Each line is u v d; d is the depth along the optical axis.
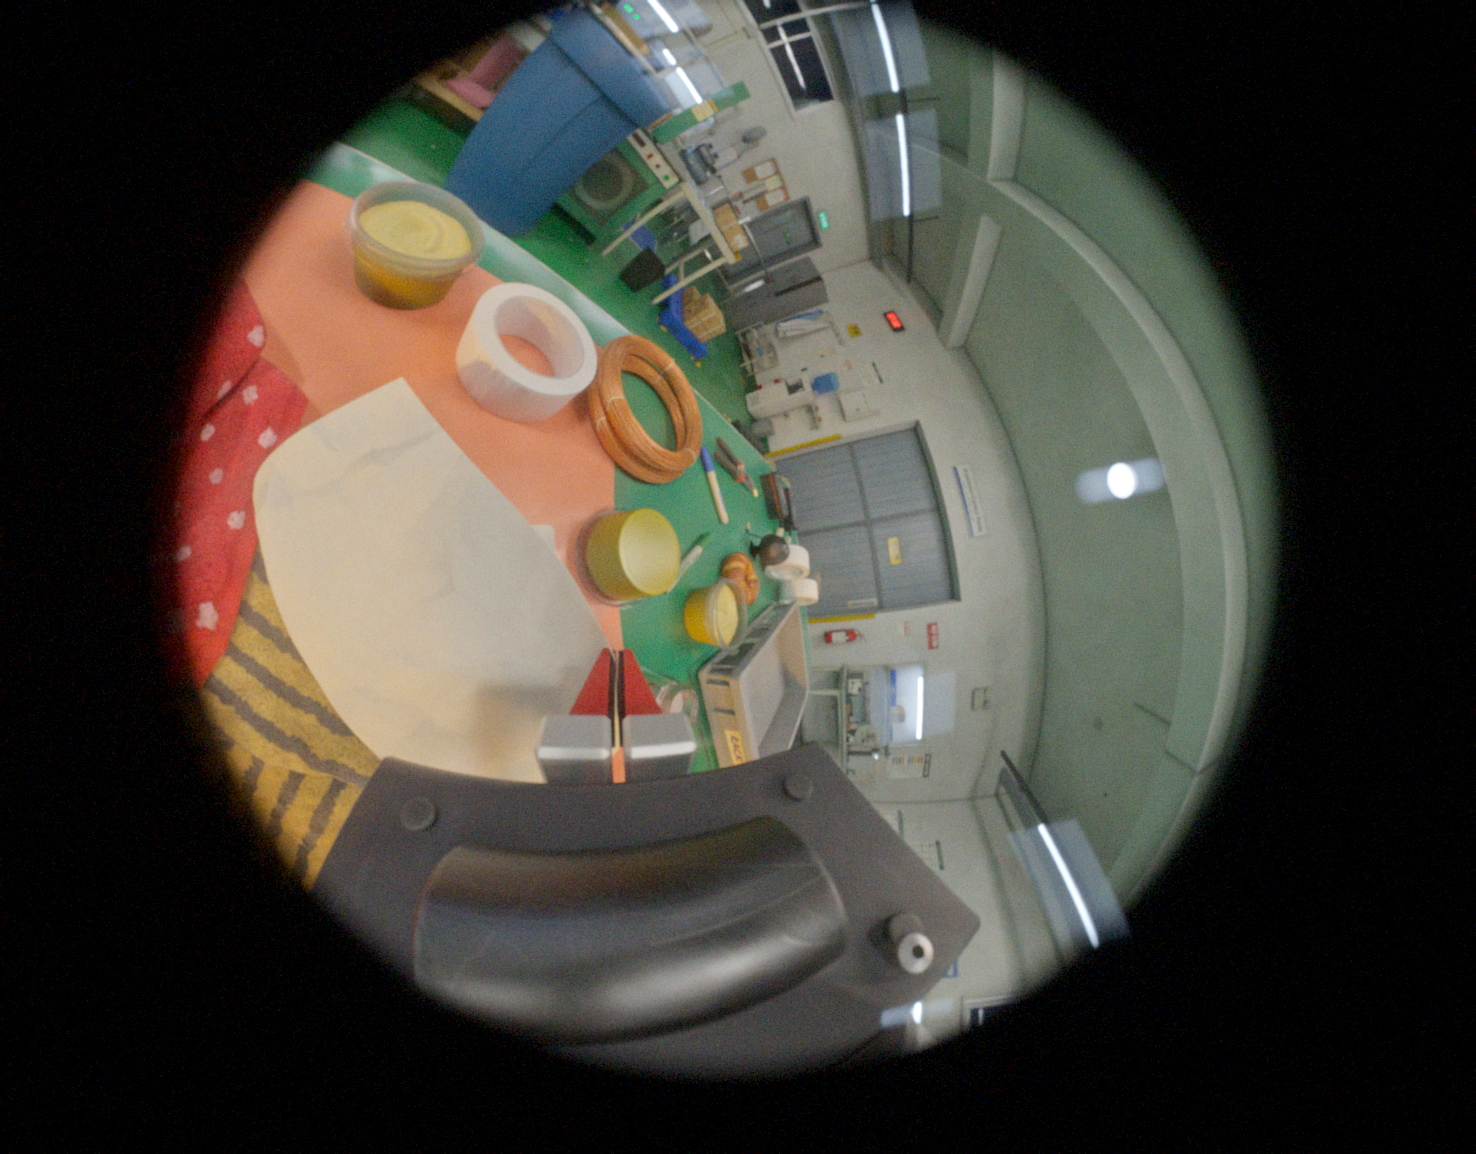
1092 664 0.980
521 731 0.072
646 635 0.256
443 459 0.068
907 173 1.000
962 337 2.234
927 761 2.145
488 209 0.398
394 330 0.069
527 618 0.078
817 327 3.343
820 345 3.425
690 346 2.100
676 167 0.659
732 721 0.298
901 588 2.909
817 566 3.480
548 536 0.180
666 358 0.295
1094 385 0.767
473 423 0.130
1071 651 1.286
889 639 2.682
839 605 3.277
